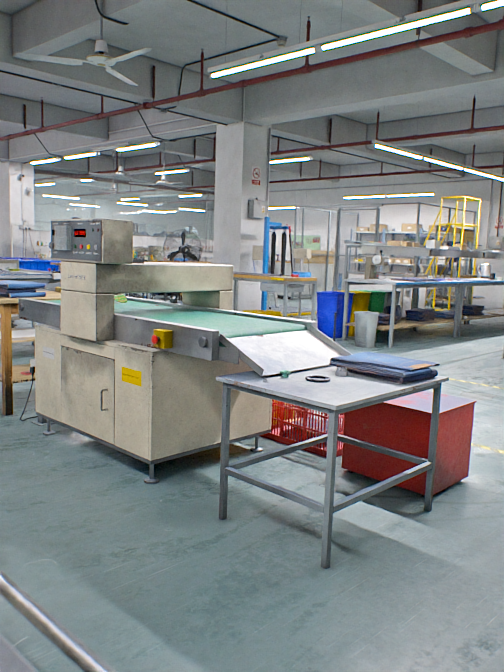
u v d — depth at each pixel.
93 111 11.122
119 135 11.303
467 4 3.818
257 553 2.275
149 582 2.051
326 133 10.533
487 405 4.731
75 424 3.293
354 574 2.151
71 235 3.061
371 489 2.339
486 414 4.453
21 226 14.810
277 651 1.720
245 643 1.750
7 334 3.903
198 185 18.602
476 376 5.893
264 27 6.654
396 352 7.194
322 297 8.259
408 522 2.589
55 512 2.560
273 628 1.825
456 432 2.943
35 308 3.643
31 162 14.066
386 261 7.704
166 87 8.081
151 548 2.283
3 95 10.078
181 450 2.968
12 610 1.866
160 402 2.840
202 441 3.061
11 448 3.336
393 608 1.951
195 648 1.720
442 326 10.141
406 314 8.759
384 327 7.735
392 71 7.347
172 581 2.062
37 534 2.360
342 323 8.268
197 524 2.497
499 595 2.050
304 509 2.682
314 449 3.429
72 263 3.099
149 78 7.878
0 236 15.058
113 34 7.048
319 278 15.468
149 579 2.069
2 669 0.438
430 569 2.205
